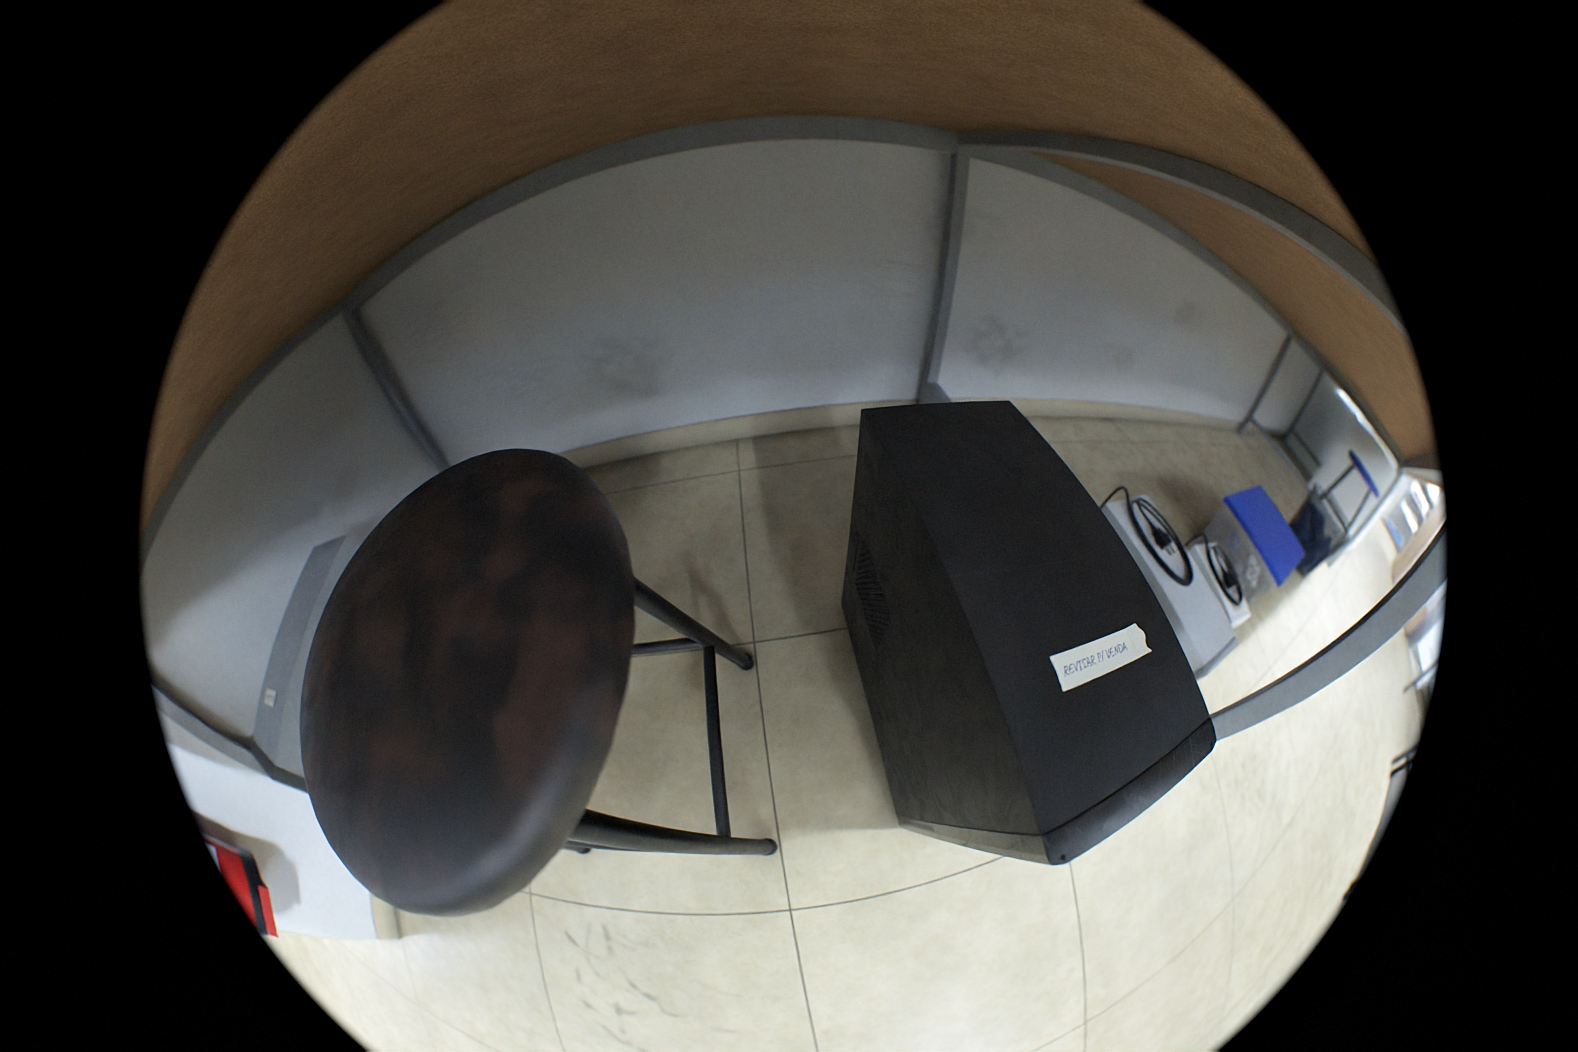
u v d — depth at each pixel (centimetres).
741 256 62.4
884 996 29.5
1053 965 26.8
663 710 59.2
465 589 15.1
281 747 12.8
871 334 80.7
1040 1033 17.6
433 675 12.3
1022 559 24.5
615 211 49.2
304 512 34.6
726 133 38.5
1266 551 46.5
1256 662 48.2
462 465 22.2
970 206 54.4
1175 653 18.7
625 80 13.3
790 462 93.2
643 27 5.9
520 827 9.4
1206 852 28.7
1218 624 38.8
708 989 31.1
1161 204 30.4
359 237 13.9
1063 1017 18.5
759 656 64.6
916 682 33.3
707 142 39.4
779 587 72.5
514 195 36.9
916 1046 22.0
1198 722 15.3
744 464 93.7
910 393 95.6
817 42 10.9
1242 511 54.3
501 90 6.8
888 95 23.7
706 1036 24.9
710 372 83.7
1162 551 48.6
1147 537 50.5
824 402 95.3
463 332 58.0
